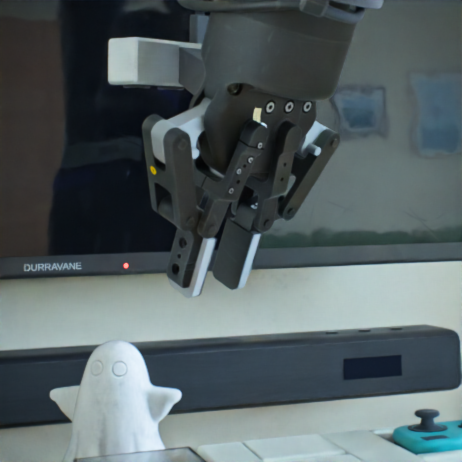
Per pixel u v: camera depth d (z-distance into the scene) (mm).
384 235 825
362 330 888
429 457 646
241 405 825
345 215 815
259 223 506
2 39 742
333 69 455
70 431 879
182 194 451
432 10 857
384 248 824
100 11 767
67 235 744
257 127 460
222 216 481
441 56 856
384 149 832
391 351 867
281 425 939
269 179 494
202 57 462
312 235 805
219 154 463
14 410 766
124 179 762
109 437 672
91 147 756
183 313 919
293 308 953
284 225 798
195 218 466
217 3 438
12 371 768
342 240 813
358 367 856
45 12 754
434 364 879
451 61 859
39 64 749
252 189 506
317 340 853
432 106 849
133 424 673
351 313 971
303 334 883
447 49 858
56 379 777
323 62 447
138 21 776
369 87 832
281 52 436
